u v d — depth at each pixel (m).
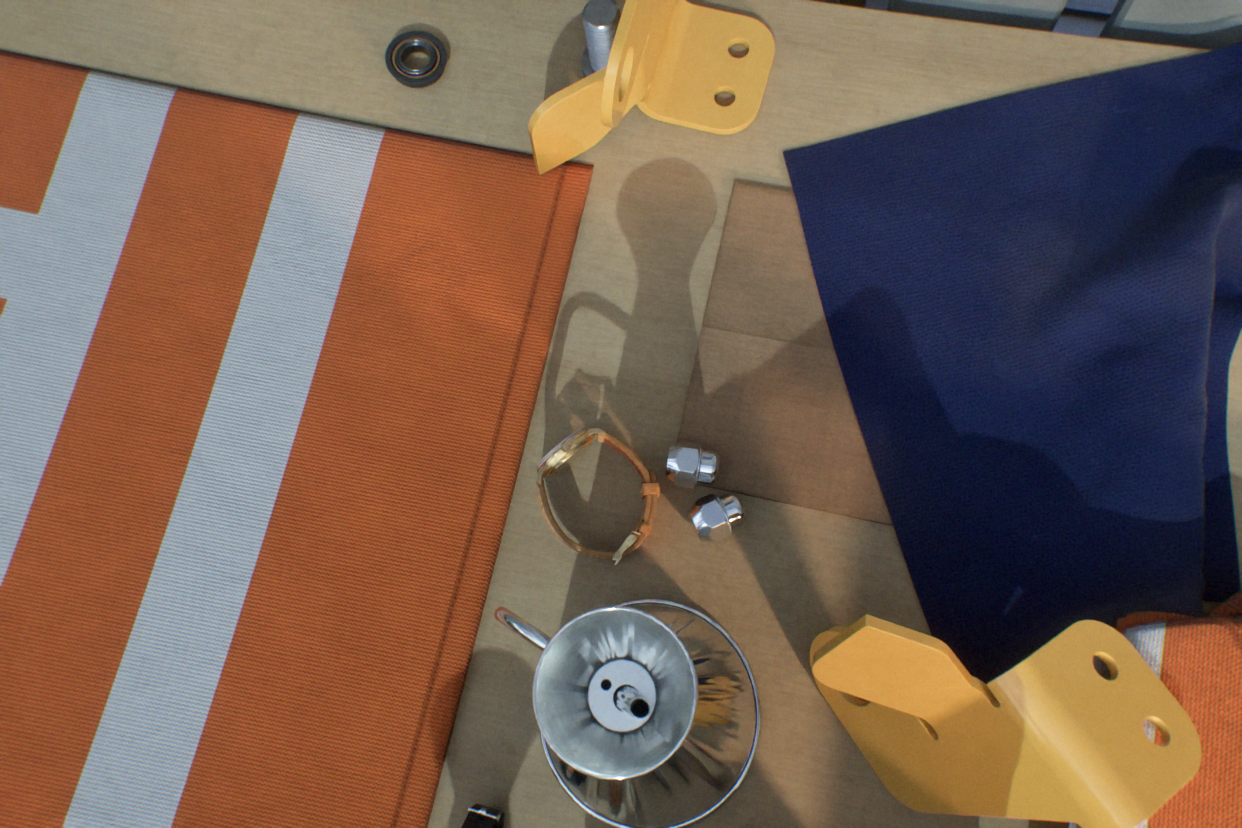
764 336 0.655
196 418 0.668
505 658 0.626
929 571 0.618
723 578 0.628
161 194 0.703
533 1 0.721
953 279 0.653
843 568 0.624
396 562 0.639
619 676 0.444
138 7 0.739
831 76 0.694
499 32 0.718
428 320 0.672
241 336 0.678
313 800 0.612
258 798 0.615
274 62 0.724
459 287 0.675
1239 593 0.583
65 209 0.705
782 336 0.654
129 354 0.680
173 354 0.678
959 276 0.653
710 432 0.644
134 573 0.649
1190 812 0.531
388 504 0.647
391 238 0.686
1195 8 0.675
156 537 0.653
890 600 0.618
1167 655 0.546
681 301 0.668
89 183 0.708
